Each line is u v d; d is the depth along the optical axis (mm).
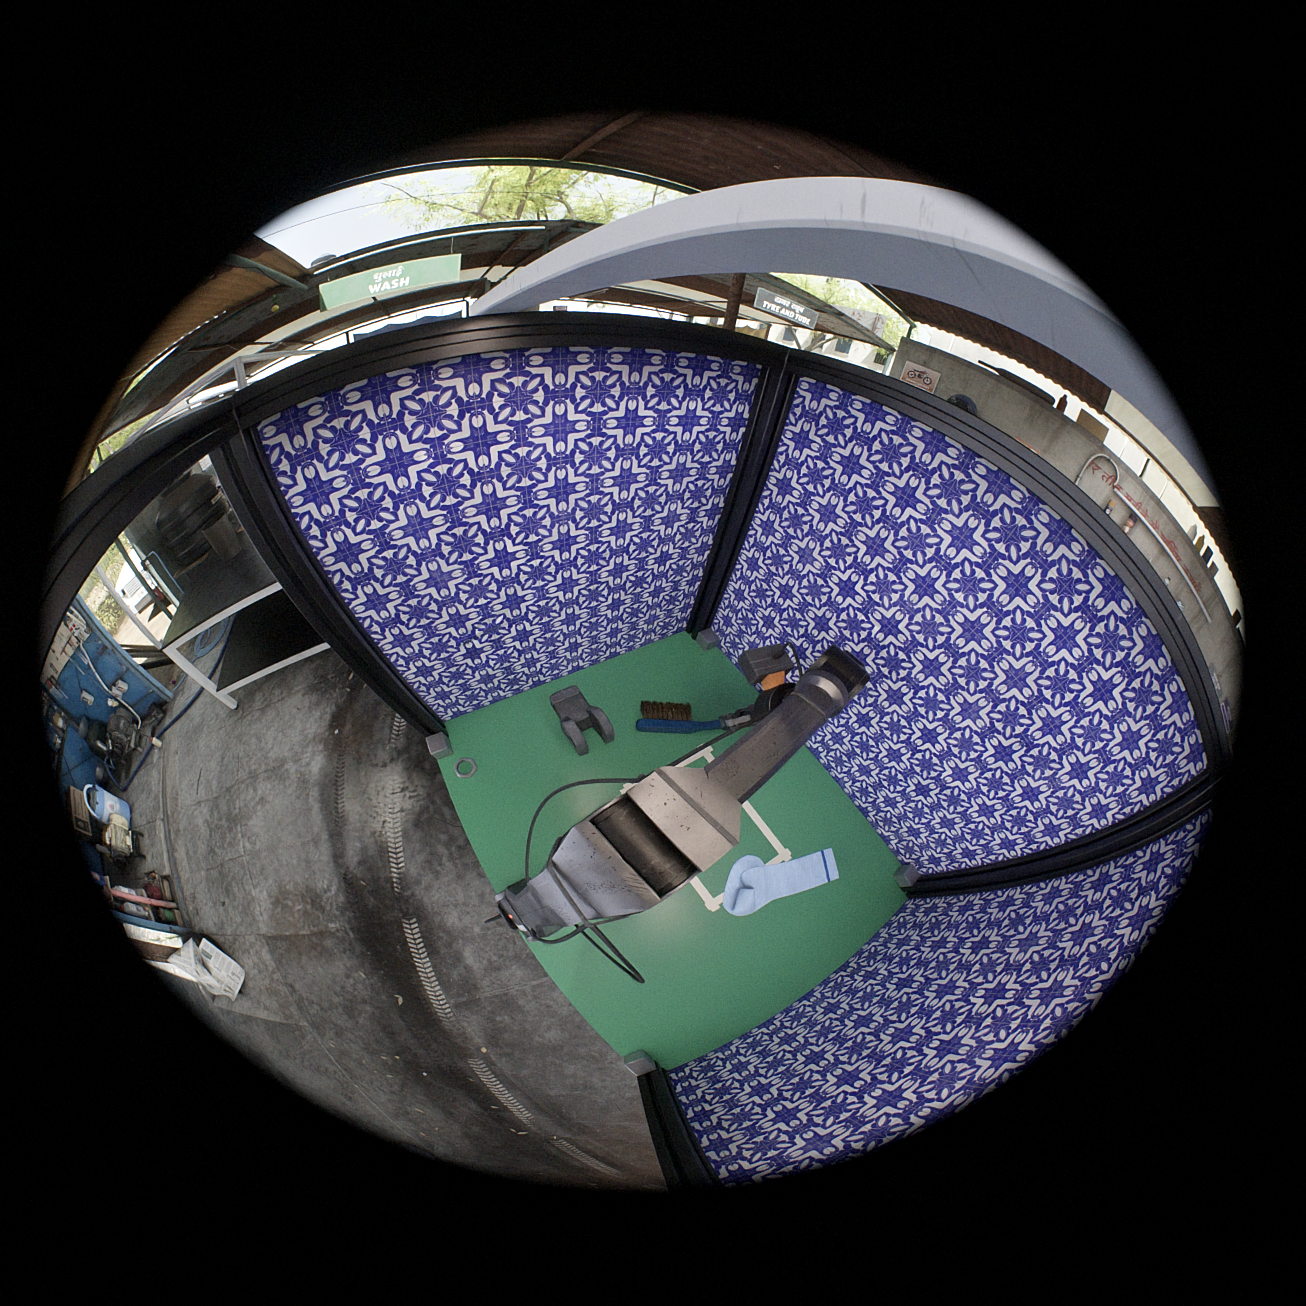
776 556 557
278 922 663
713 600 723
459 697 605
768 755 257
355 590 336
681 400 356
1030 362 610
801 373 309
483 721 651
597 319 205
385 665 418
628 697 719
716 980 373
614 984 364
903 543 354
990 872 291
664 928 438
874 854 521
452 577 408
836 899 467
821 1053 165
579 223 836
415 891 1010
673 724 653
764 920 448
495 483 340
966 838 360
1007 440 162
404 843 1136
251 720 1298
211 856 723
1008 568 243
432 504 318
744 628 713
